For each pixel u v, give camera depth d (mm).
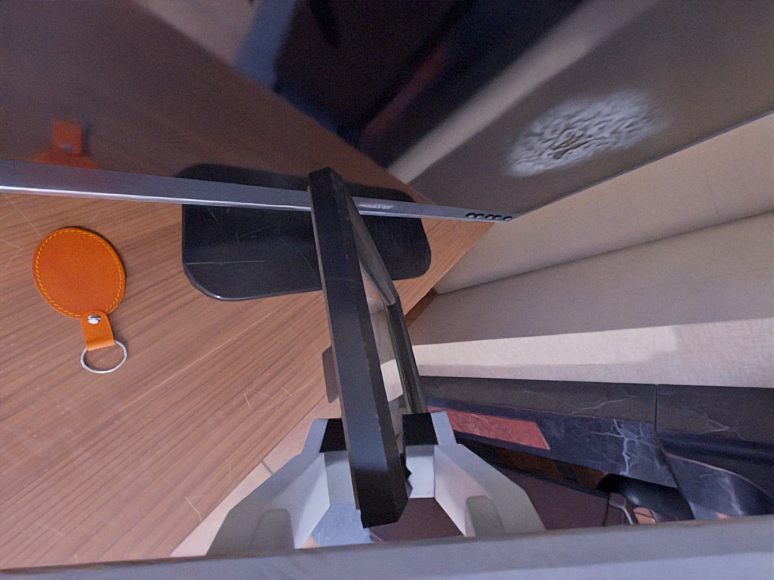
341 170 256
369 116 195
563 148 311
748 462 417
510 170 341
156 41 121
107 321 260
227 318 326
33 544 217
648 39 182
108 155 178
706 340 478
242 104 163
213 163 208
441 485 80
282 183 256
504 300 915
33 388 231
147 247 294
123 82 135
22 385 228
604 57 190
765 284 467
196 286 302
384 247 472
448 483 77
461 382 893
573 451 658
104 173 193
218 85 148
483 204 450
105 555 238
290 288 361
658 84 234
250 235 343
